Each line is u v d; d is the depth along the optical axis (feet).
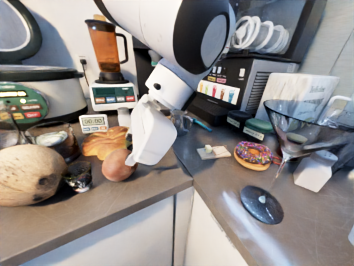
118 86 1.966
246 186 1.014
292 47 2.048
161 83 0.699
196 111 2.271
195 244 1.503
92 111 2.217
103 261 1.058
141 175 1.048
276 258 0.639
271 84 1.780
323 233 0.750
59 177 0.781
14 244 0.627
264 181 1.069
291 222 0.794
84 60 2.553
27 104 1.348
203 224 1.210
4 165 0.657
